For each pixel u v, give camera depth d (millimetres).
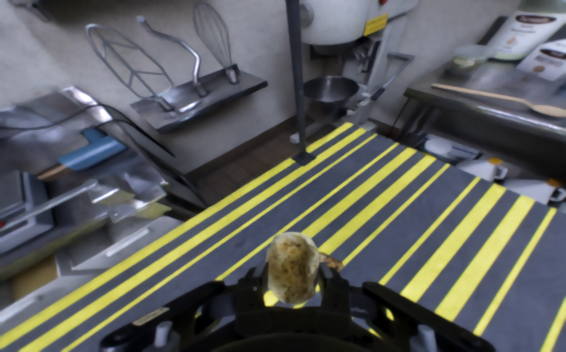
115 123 698
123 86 831
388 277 404
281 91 1451
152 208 471
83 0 611
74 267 565
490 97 593
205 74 1012
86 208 470
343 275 414
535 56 623
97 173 543
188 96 961
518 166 1108
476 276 391
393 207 501
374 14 734
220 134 1374
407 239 448
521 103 563
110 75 779
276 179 593
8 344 392
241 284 112
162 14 748
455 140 1291
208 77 1028
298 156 630
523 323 342
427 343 70
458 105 606
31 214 336
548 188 762
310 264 134
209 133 1306
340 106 1096
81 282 626
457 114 1160
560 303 354
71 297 437
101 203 378
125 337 67
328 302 84
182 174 1307
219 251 471
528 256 405
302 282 143
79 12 623
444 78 684
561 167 1016
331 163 613
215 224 517
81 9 621
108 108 853
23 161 609
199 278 437
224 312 105
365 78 1154
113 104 854
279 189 569
